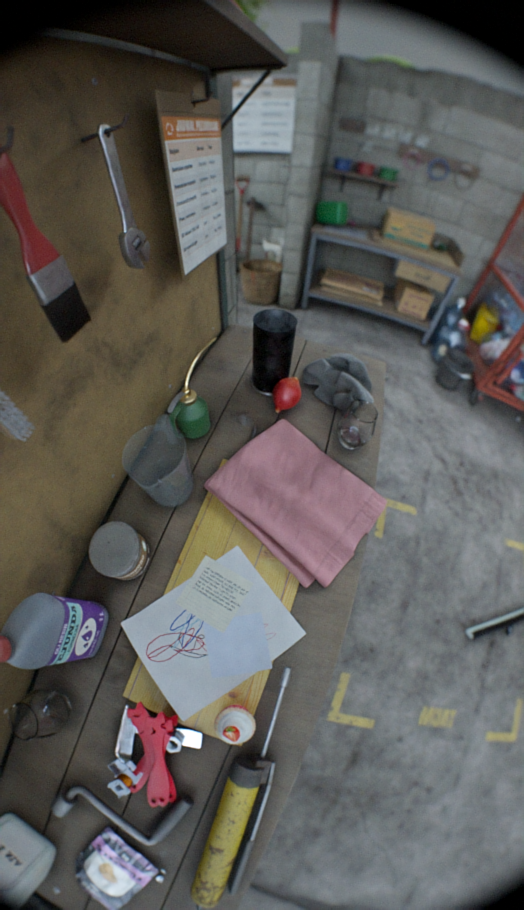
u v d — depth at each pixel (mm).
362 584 1250
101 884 205
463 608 1158
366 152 1337
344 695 1009
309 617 484
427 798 723
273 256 2168
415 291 1825
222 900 213
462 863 516
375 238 1572
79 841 252
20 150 143
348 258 2202
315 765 858
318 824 714
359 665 1071
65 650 339
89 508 511
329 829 697
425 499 1453
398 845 621
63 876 207
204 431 658
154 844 266
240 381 755
